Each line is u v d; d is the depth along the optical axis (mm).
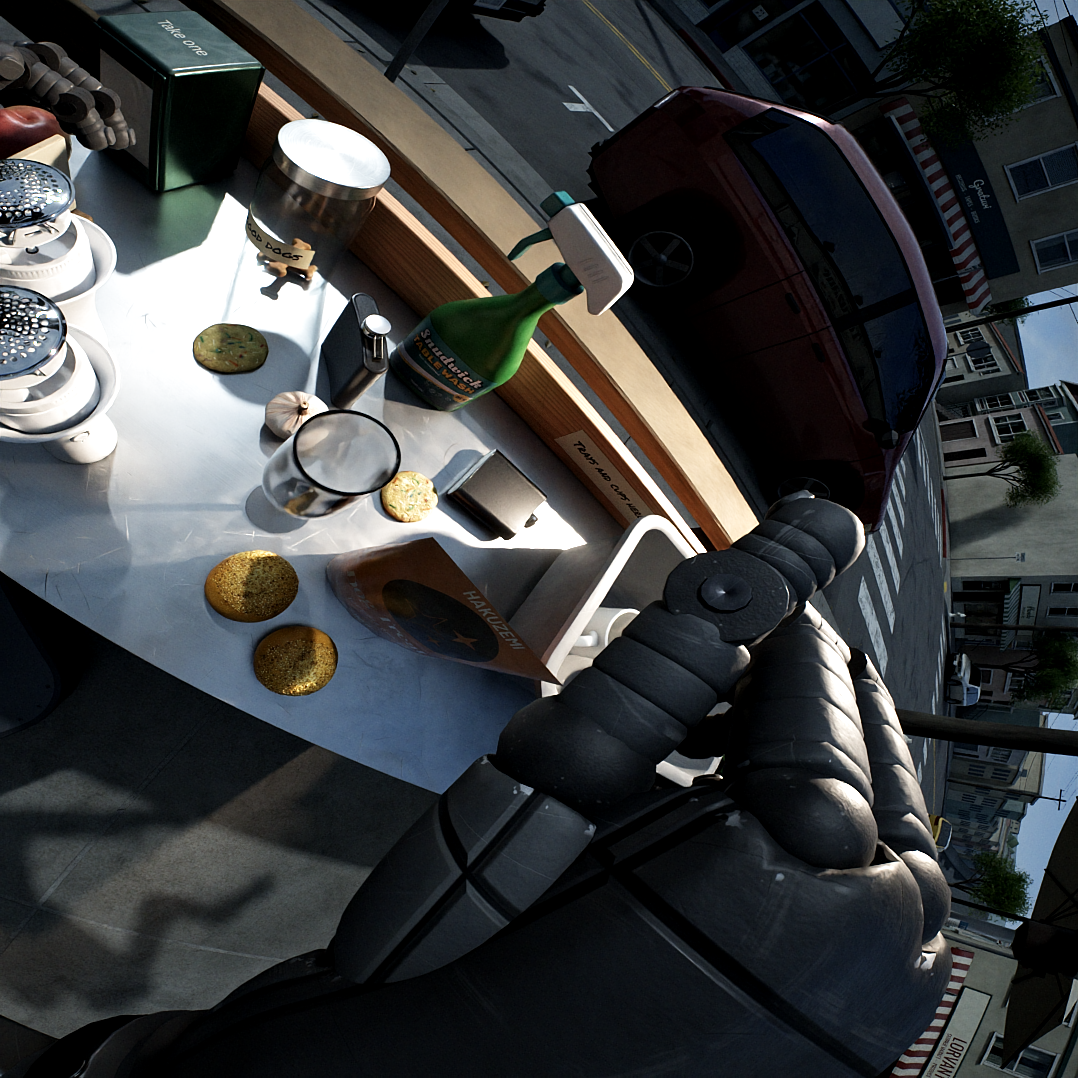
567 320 477
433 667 450
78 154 250
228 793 989
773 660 51
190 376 329
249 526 356
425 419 464
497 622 255
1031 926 757
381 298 439
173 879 863
